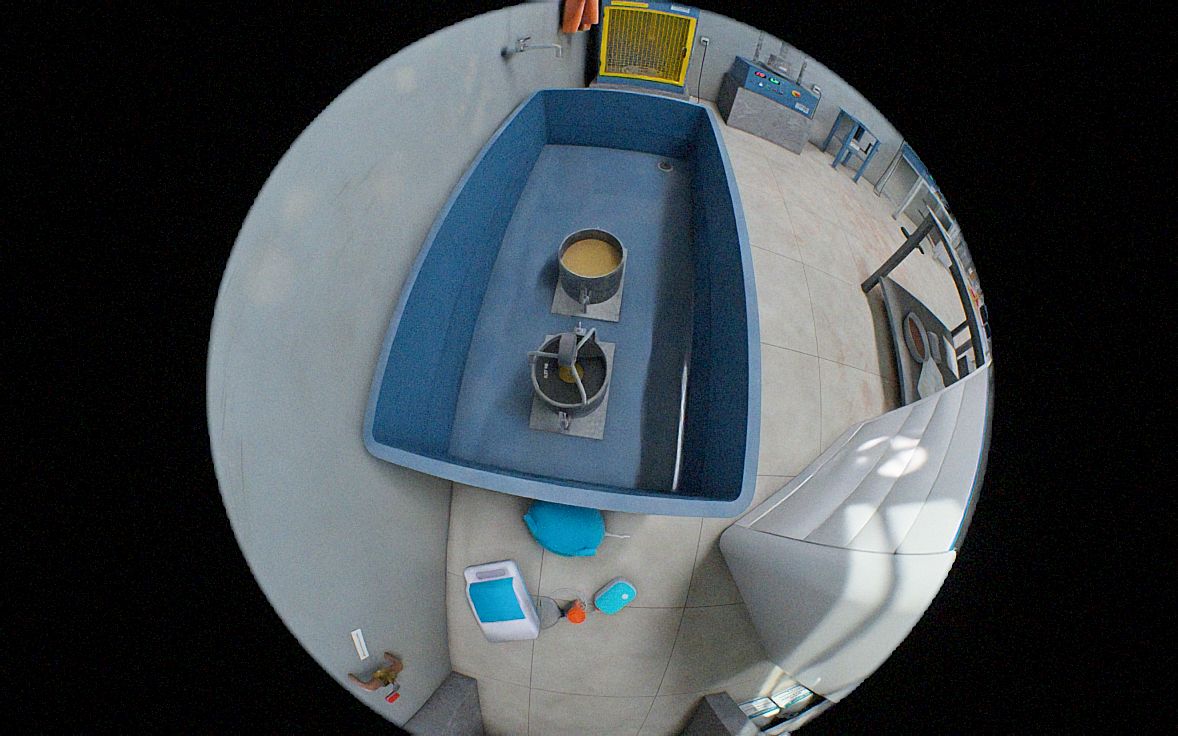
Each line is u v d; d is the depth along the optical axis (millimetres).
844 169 1583
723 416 574
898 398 1050
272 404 225
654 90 1285
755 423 467
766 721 435
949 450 274
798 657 474
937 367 921
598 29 958
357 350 426
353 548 397
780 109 1140
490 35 286
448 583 832
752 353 495
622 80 1251
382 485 529
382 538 508
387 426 491
